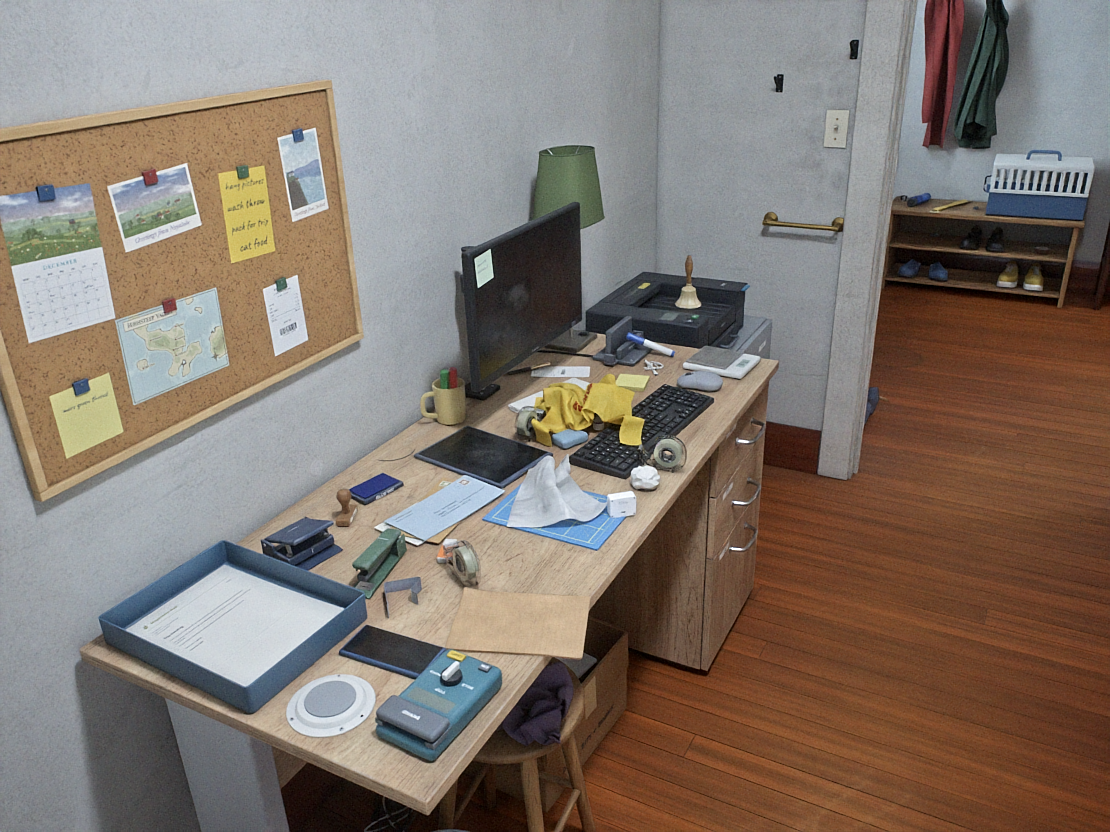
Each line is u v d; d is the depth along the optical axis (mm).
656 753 2177
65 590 1411
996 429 3647
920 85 5147
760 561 2877
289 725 1262
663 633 2401
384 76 1854
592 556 1609
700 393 2226
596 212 2387
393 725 1225
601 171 2819
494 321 1953
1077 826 1954
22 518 1327
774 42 2871
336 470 1940
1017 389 3985
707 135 3086
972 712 2263
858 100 2803
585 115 2660
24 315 1261
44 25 1230
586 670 2213
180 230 1464
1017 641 2496
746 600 2699
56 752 1448
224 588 1541
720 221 3181
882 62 2731
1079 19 4688
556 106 2500
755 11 2862
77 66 1280
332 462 1924
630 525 1696
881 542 2950
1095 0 4626
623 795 2068
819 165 2951
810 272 3101
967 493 3209
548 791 2013
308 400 1824
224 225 1542
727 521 2294
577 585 1533
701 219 3211
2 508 1297
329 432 1898
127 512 1487
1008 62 4891
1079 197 4688
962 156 5186
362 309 1922
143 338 1437
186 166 1452
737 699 2331
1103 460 3389
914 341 4541
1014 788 2049
